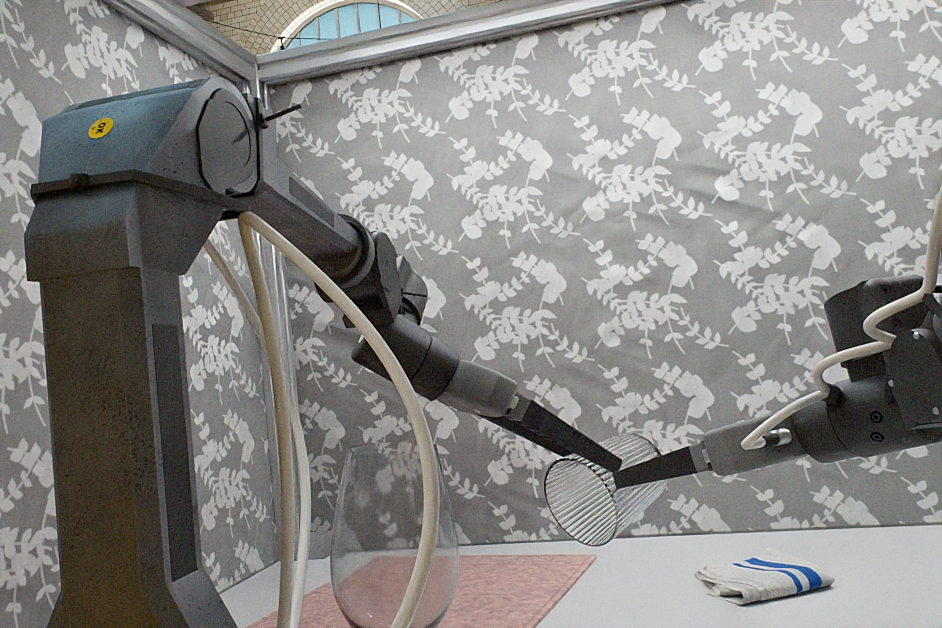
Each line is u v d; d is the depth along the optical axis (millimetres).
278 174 494
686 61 1181
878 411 530
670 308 1173
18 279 829
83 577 333
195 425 1096
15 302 822
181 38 1155
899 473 1089
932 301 451
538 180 1230
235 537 1160
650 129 1190
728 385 1148
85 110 386
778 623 768
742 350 1145
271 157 443
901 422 520
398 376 343
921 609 770
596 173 1208
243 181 405
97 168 357
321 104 1327
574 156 1217
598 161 1208
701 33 1178
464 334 1250
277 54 1307
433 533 322
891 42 1113
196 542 357
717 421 1150
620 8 1195
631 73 1201
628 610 850
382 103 1300
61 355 340
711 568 920
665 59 1189
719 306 1156
